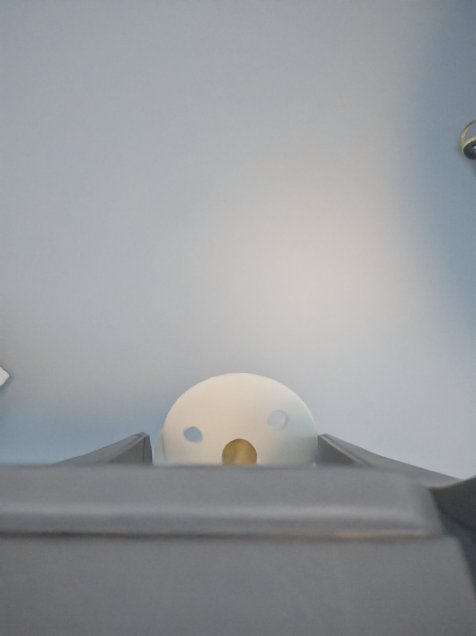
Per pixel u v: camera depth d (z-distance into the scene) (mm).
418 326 366
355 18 365
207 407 140
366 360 365
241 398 139
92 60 362
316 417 365
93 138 363
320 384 365
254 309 364
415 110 365
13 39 362
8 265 362
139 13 363
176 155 363
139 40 363
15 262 362
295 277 364
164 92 363
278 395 139
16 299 362
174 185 363
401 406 365
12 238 362
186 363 364
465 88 366
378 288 365
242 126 364
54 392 362
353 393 365
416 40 365
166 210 363
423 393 366
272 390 139
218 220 364
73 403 363
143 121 363
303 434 143
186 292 363
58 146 362
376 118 365
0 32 362
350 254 365
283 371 364
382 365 365
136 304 363
